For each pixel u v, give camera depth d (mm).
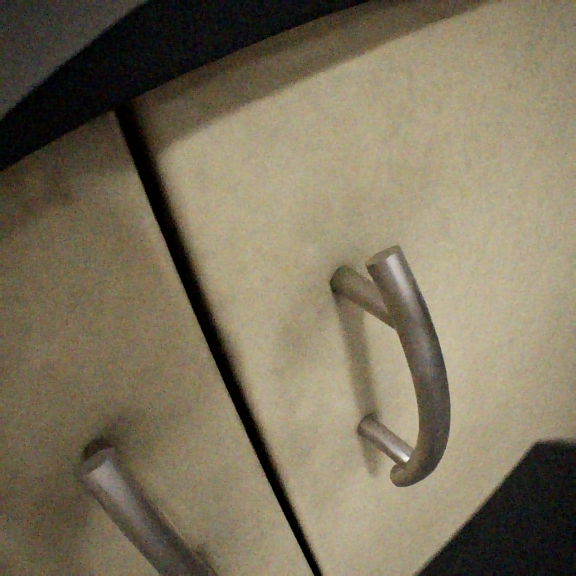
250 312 145
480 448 322
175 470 153
